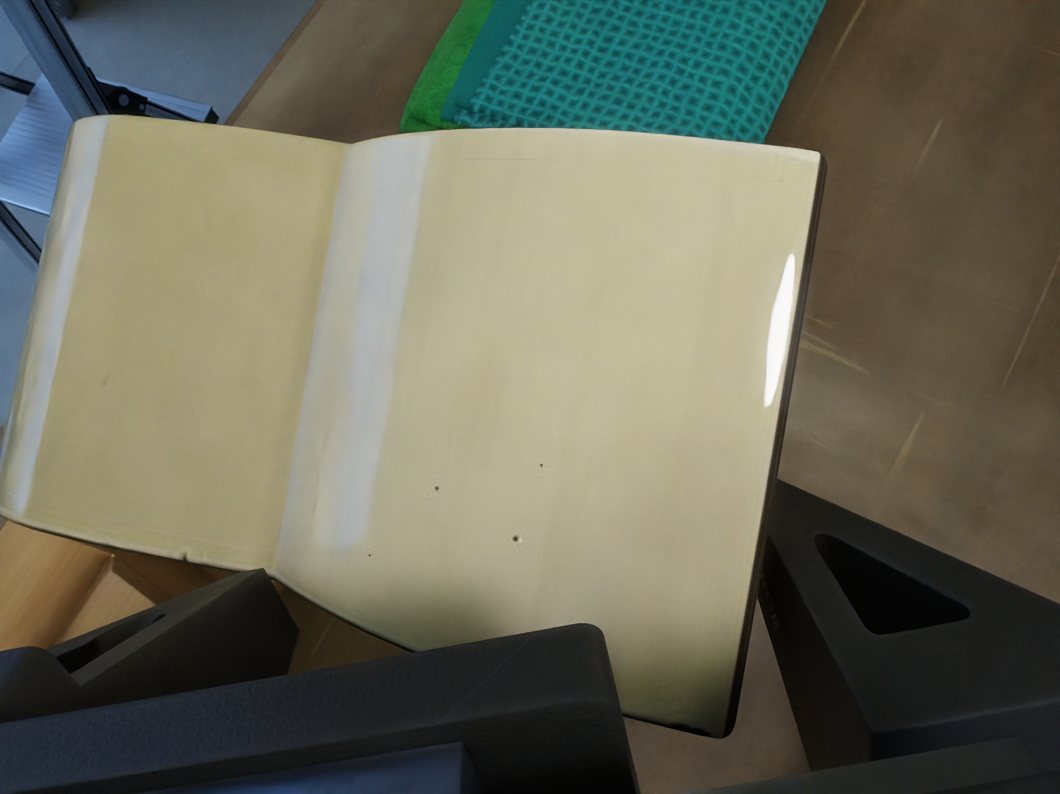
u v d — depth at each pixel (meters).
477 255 0.099
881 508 0.295
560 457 0.092
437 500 0.097
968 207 0.326
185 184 0.119
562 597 0.091
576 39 0.346
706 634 0.088
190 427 0.116
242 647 0.101
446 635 0.094
